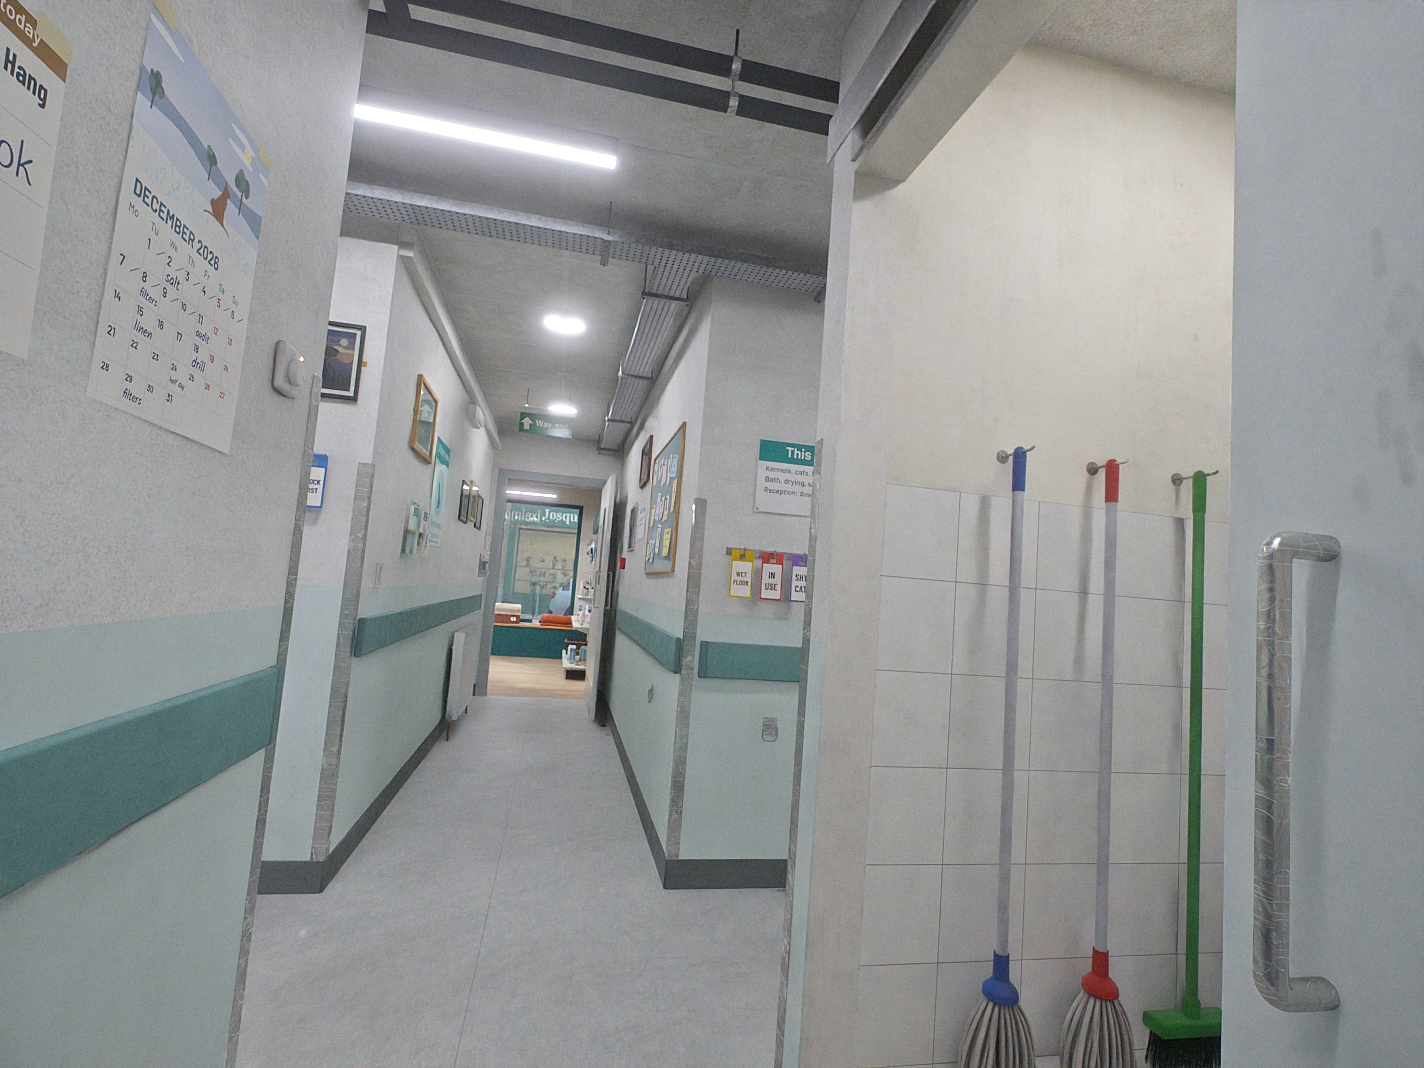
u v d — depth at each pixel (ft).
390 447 9.067
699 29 5.593
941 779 4.897
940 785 4.893
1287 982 1.385
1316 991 1.404
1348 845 1.418
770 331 9.462
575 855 9.512
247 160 3.342
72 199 2.253
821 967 4.594
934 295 5.138
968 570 5.049
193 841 3.457
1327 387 1.541
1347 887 1.413
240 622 3.743
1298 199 1.644
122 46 2.416
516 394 17.375
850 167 5.118
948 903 4.847
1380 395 1.438
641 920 7.819
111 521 2.599
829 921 4.626
